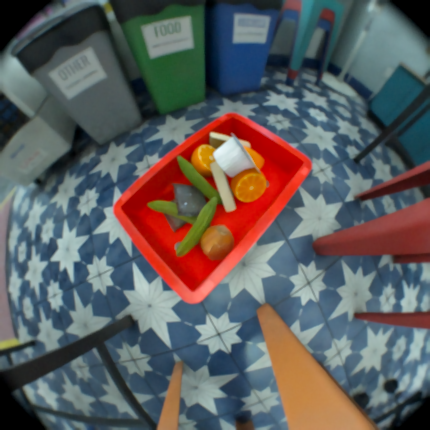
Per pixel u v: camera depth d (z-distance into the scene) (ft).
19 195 1.601
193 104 1.992
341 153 1.700
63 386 0.683
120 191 1.518
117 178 1.576
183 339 1.071
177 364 0.962
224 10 0.775
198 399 0.850
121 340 1.031
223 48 1.265
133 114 1.651
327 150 1.703
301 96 2.150
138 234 1.023
